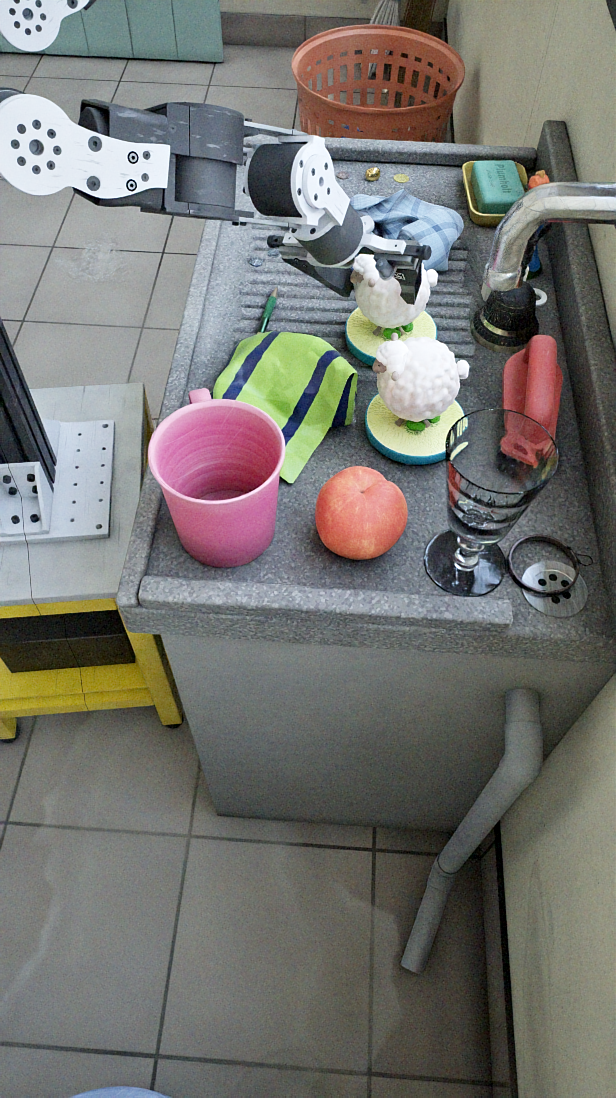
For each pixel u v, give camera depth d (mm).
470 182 1068
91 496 1038
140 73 2638
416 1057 1102
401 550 737
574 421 831
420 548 738
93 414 1133
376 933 1189
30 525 1004
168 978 1153
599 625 695
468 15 2100
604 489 729
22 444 967
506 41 1526
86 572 984
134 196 569
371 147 1082
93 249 2107
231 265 969
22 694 1236
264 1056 1101
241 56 2713
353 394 783
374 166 1094
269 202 649
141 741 1352
